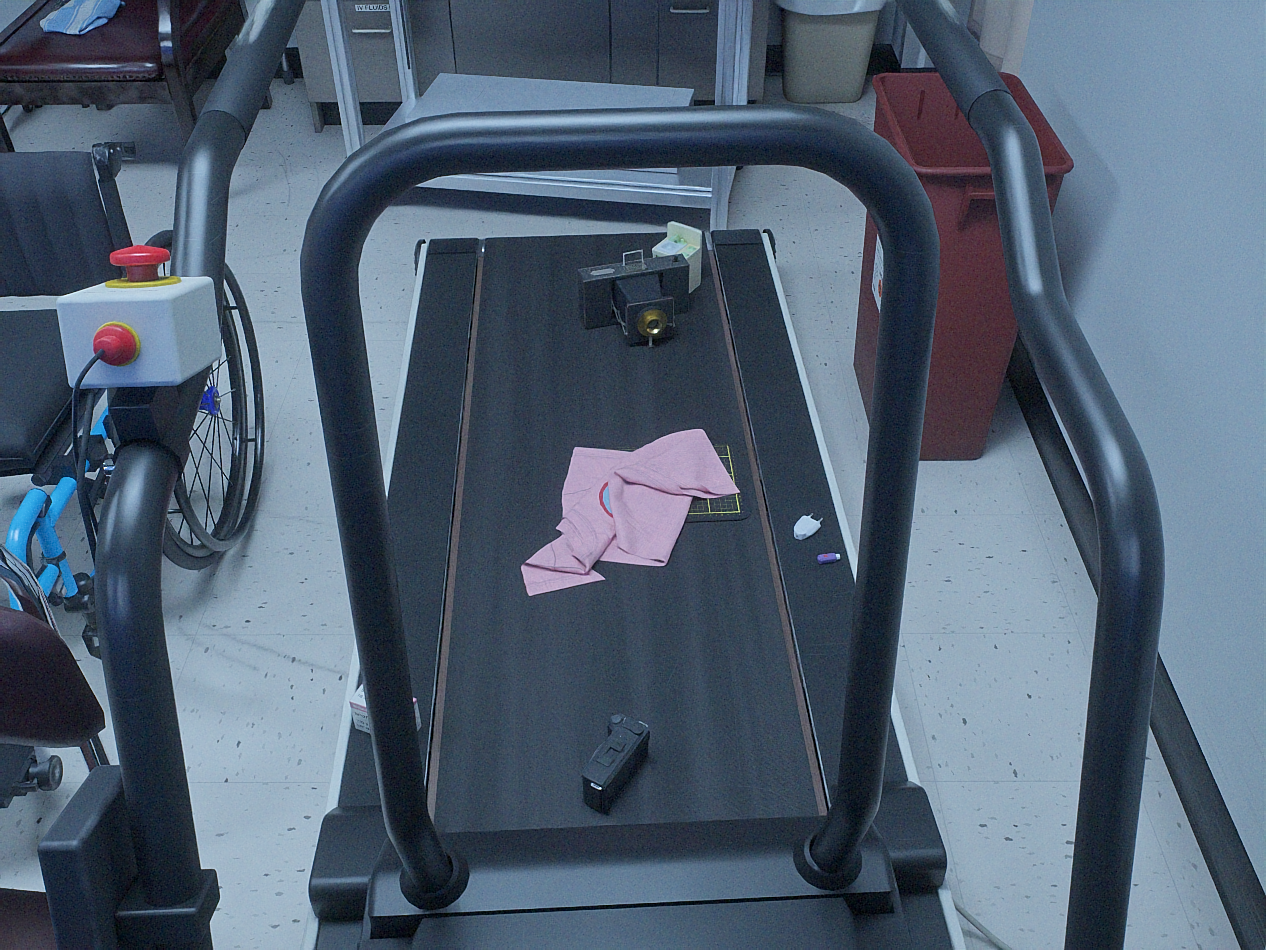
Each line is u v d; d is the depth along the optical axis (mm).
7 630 980
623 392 2322
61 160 1897
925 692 1970
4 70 3036
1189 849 1744
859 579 1067
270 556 2227
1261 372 1585
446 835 1457
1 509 2333
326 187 874
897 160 881
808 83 3738
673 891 1355
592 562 1939
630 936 1319
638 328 2394
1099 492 876
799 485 2100
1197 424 1767
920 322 934
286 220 3221
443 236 3149
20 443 1666
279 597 2146
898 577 1053
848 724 1143
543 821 1588
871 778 1162
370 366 2695
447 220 3215
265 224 3205
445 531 2015
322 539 2261
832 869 1334
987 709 1943
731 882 1362
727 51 2775
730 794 1618
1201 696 1757
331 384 936
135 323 843
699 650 1815
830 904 1347
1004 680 1989
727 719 1715
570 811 1599
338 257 888
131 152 2013
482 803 1610
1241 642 1640
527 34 3429
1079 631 2071
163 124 3699
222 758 1879
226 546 2092
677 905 1352
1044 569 2187
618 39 3437
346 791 1621
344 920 1485
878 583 1053
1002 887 1700
